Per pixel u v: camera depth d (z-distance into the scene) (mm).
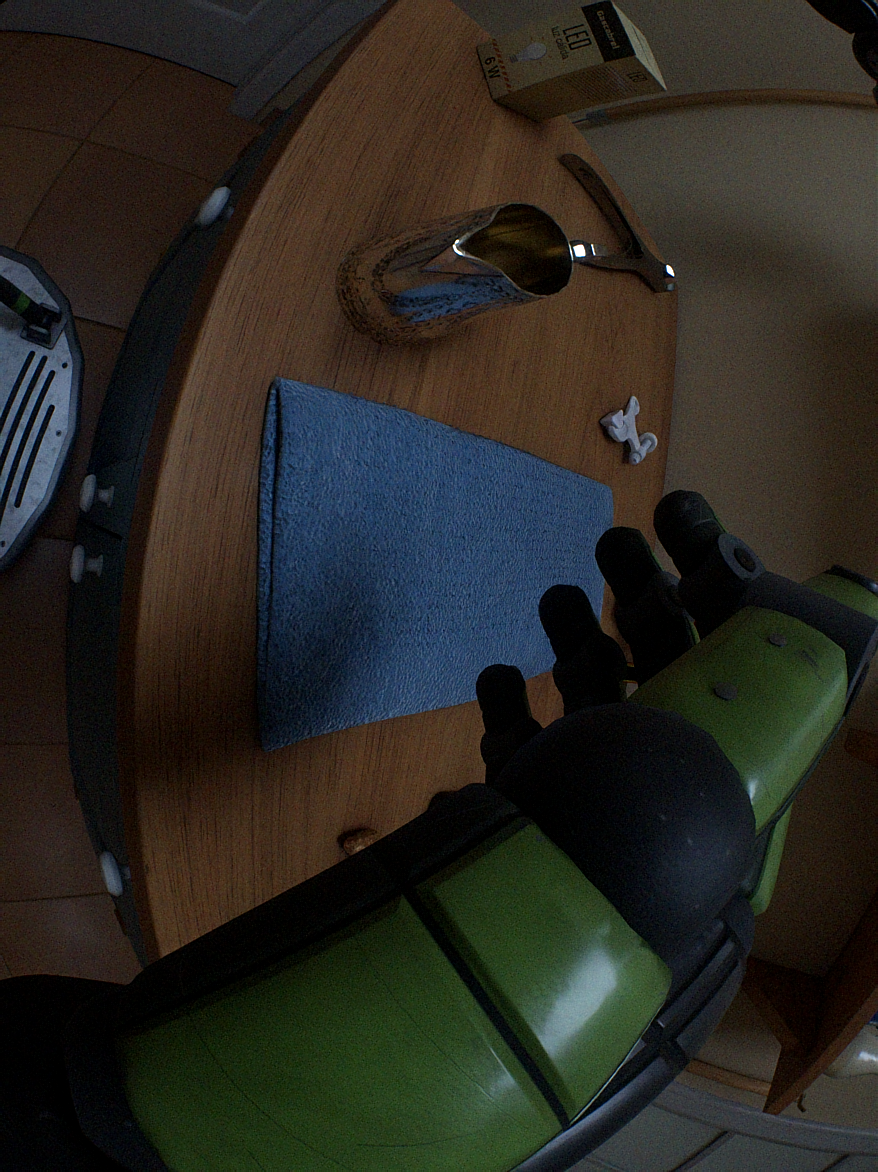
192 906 174
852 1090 215
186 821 170
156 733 157
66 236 473
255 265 144
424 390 225
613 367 372
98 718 371
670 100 422
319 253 162
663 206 502
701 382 491
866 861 328
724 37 244
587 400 346
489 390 260
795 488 422
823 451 397
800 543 419
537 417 300
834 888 346
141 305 548
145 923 171
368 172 163
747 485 459
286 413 160
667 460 522
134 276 618
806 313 392
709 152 434
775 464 436
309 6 321
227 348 148
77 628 503
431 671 254
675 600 103
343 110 138
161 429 150
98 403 655
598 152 565
